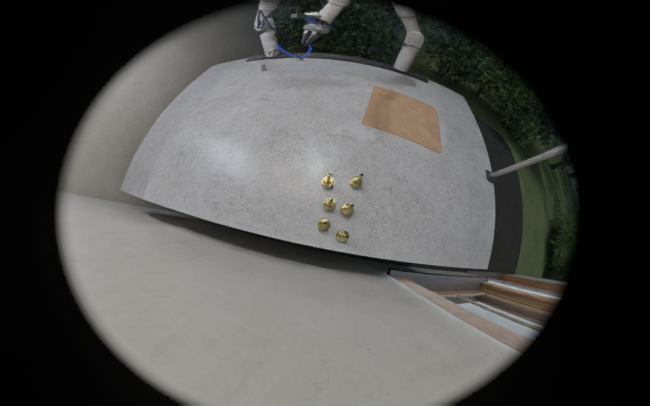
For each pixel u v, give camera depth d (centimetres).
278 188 43.6
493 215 42.5
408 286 58.2
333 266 75.9
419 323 23.7
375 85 50.4
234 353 10.6
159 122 49.7
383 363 12.0
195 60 49.5
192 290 20.9
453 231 41.8
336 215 42.6
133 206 65.7
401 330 21.3
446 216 42.5
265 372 8.8
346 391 7.0
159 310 11.5
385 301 37.3
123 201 59.9
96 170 30.8
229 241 74.6
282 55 54.1
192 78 63.5
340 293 40.2
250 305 23.6
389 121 46.8
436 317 25.9
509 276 100.6
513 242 121.3
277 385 7.1
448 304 35.9
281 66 53.3
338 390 7.2
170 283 19.4
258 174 44.2
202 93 51.5
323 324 22.5
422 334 19.0
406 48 32.5
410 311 30.5
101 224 20.5
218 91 51.0
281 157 44.9
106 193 43.5
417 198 43.2
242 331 15.5
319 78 50.8
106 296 6.1
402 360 12.1
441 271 113.1
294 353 13.5
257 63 54.9
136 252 22.1
